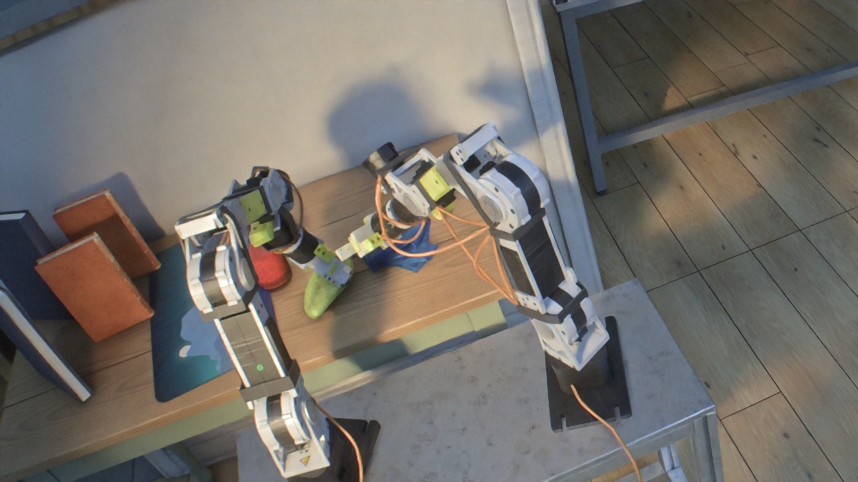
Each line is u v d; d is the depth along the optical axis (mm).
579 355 1148
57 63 1195
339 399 1190
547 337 1119
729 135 3004
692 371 1223
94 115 1290
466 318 1402
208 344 1252
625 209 2694
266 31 1403
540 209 1040
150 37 1278
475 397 1193
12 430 1080
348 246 1190
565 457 1107
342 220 1513
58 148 1277
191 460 1768
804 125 3034
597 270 2219
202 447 1857
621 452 1125
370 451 1107
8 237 1144
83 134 1295
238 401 1243
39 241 1163
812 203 2676
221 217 892
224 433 1877
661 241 2562
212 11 1321
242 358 938
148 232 1486
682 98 3222
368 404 1182
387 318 1301
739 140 2976
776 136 2985
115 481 1831
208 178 1501
